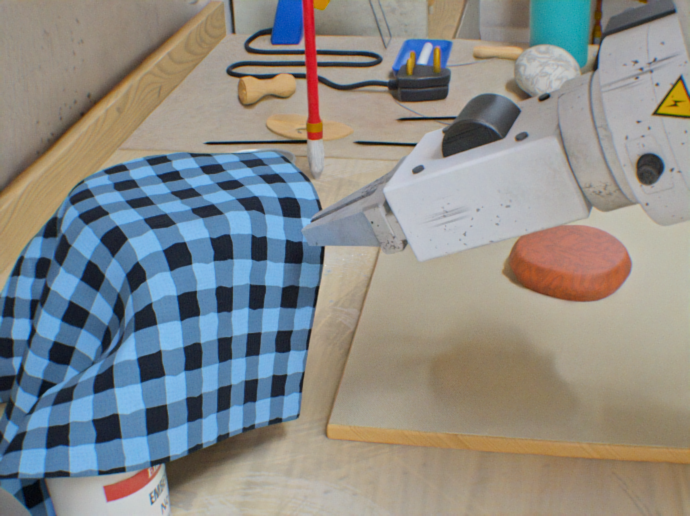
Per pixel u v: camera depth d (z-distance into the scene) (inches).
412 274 30.55
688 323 27.61
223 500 22.98
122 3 43.49
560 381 25.61
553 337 27.34
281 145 40.45
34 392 22.40
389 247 19.34
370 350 27.18
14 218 33.08
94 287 21.37
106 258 20.97
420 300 29.26
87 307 21.58
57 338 21.87
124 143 41.38
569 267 28.83
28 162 36.39
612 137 15.95
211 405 20.84
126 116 41.73
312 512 22.55
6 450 19.38
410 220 18.69
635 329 27.48
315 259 22.92
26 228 33.95
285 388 23.22
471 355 26.79
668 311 28.18
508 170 17.37
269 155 24.49
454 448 24.23
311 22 34.66
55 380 22.34
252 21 57.56
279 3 50.70
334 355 27.87
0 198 32.91
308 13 34.48
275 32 51.47
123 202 21.84
